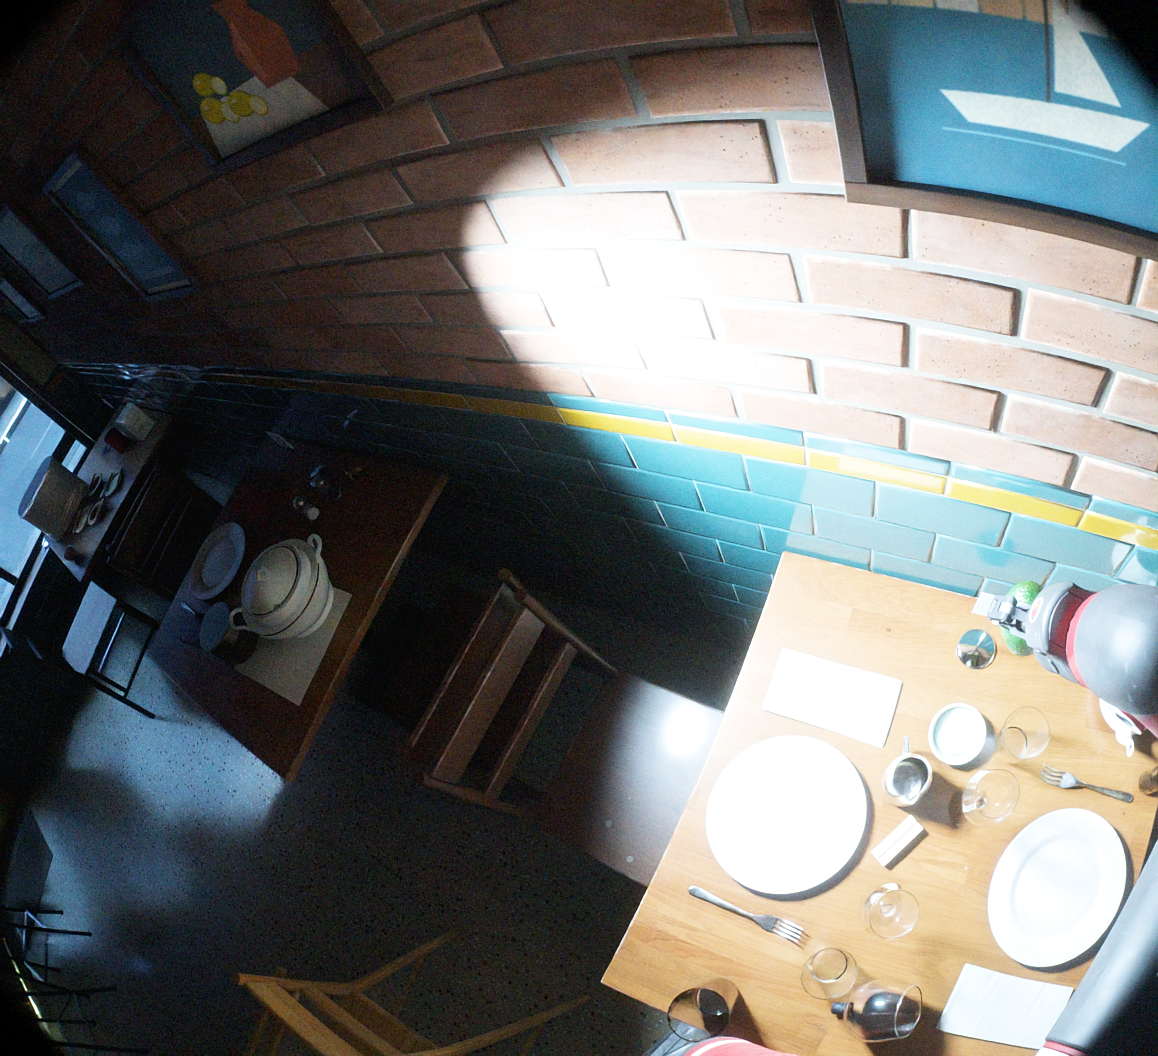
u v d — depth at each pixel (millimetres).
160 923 2049
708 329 723
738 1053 397
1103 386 477
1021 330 491
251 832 2121
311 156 698
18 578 2791
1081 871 642
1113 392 471
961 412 626
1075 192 330
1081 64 240
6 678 2693
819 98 401
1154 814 624
